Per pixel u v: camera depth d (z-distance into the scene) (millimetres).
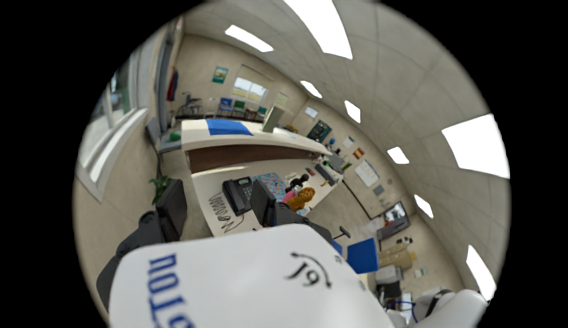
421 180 1287
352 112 2296
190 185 976
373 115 1458
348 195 4308
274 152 894
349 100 1679
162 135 779
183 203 54
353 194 4887
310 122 4610
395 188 3293
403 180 2720
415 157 1075
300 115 4699
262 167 821
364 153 3735
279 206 77
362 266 801
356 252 992
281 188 801
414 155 1072
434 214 1105
